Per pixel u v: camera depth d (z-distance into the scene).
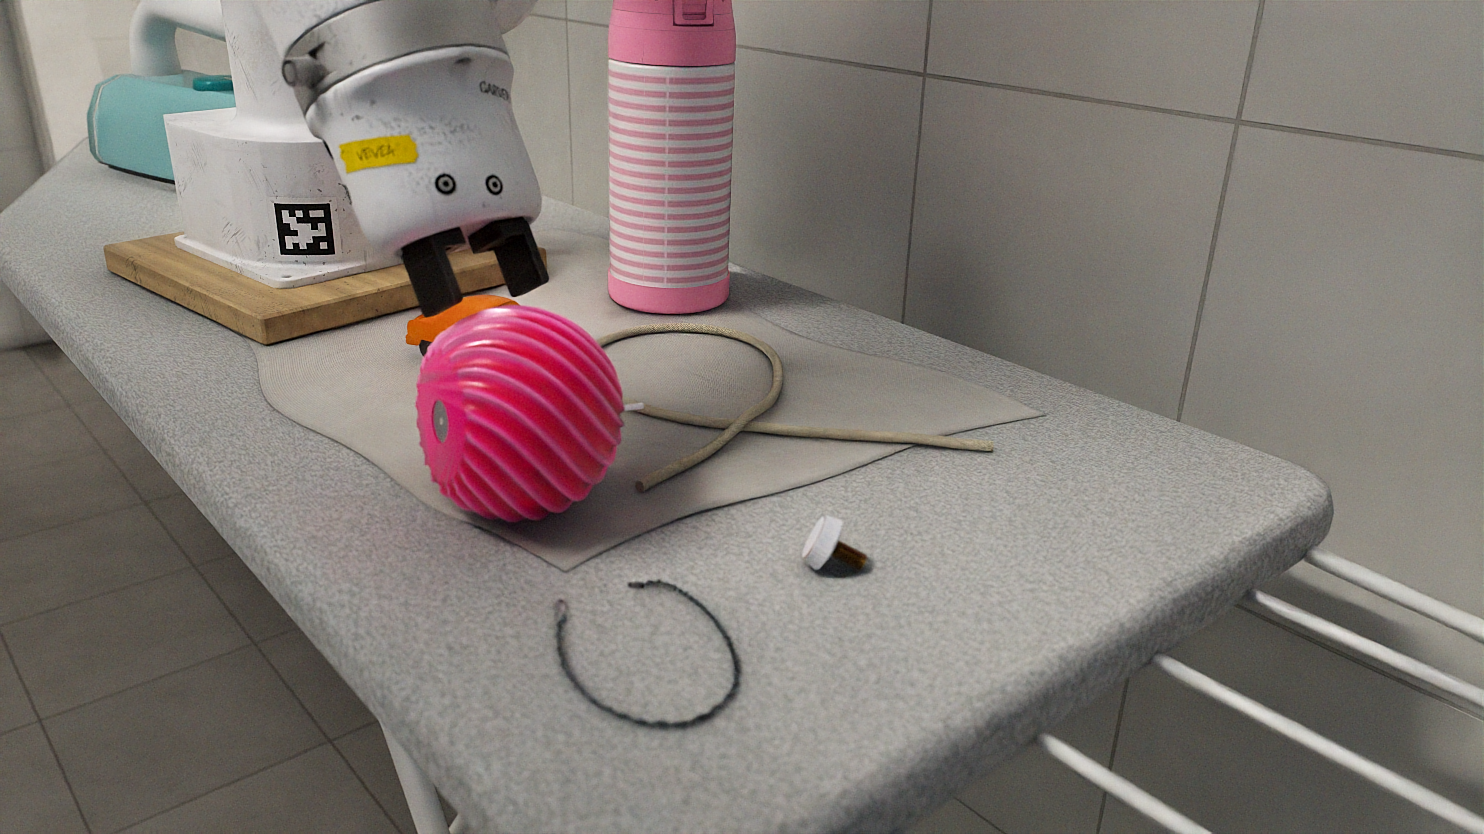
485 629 0.366
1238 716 0.639
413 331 0.572
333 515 0.432
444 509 0.436
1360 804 0.597
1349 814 0.603
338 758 1.591
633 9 0.593
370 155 0.390
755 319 0.650
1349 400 0.550
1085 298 0.649
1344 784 0.601
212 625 1.874
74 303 0.647
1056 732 0.746
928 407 0.540
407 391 0.542
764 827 0.291
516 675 0.345
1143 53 0.587
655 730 0.323
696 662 0.353
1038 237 0.663
